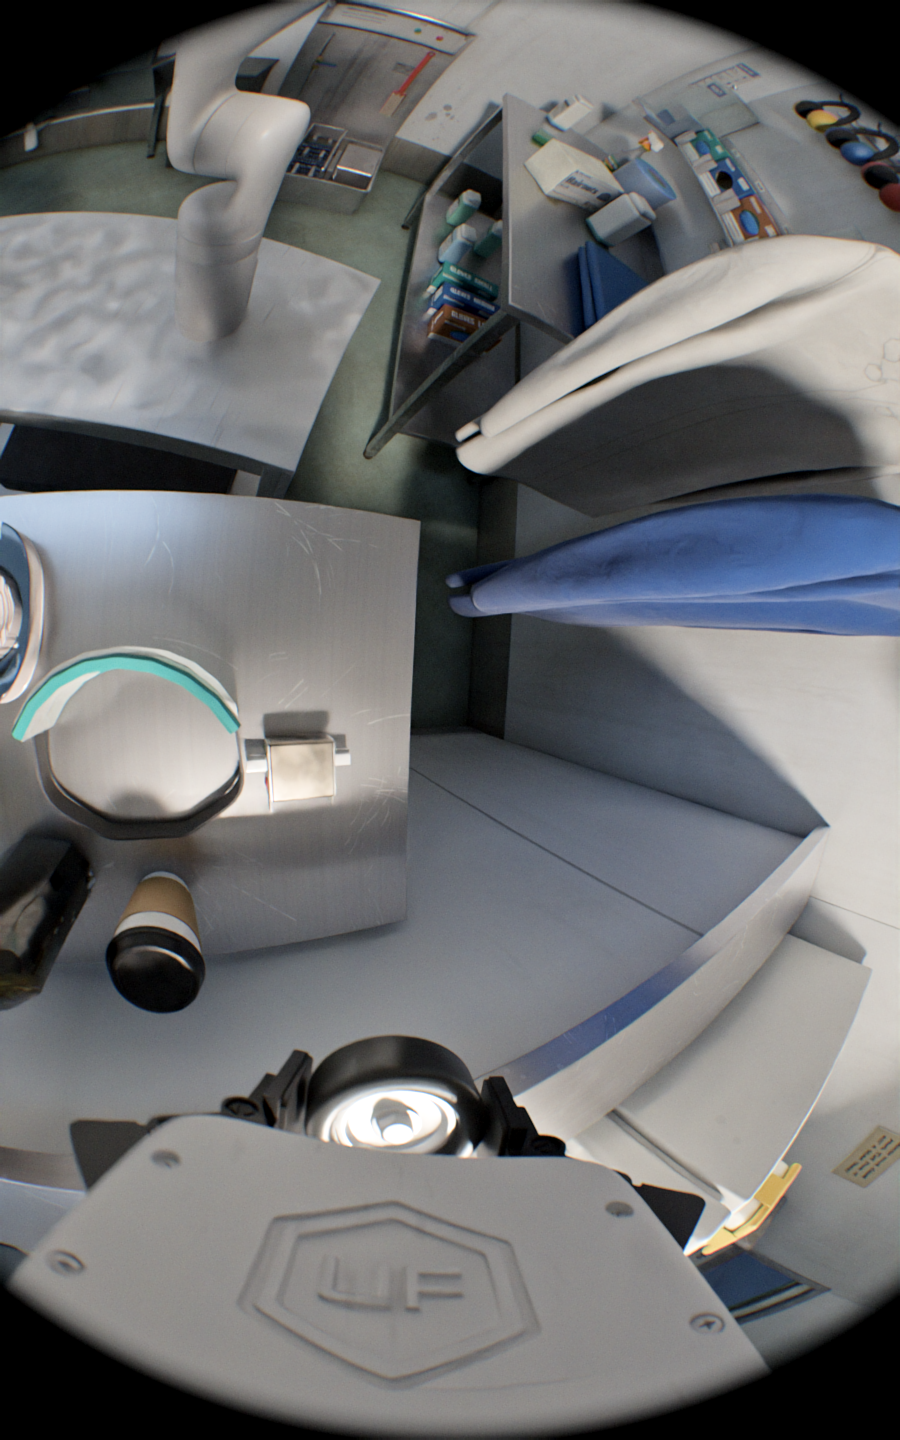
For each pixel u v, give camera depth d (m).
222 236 0.187
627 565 0.376
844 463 0.397
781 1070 0.309
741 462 0.510
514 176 0.466
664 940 0.381
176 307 0.279
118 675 0.242
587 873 0.538
